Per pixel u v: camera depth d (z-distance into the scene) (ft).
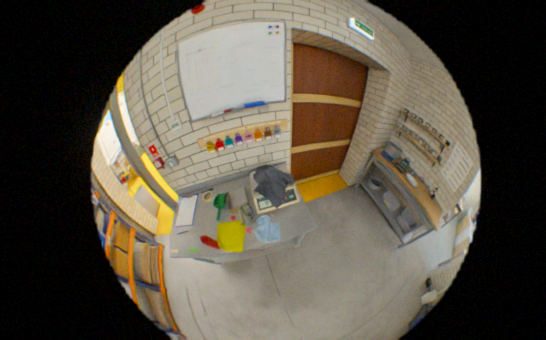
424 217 2.248
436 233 2.984
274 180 2.522
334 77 3.019
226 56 1.113
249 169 3.279
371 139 4.258
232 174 3.145
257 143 2.824
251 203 2.727
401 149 4.055
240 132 2.388
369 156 5.177
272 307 2.630
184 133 1.854
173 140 1.802
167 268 2.717
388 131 4.214
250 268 3.773
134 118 0.748
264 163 3.368
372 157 4.884
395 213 4.475
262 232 2.201
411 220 3.625
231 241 2.026
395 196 5.152
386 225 4.703
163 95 1.008
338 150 6.039
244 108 1.886
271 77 1.739
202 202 2.683
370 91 3.215
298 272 3.710
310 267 3.833
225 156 2.737
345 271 3.529
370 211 5.439
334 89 3.409
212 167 2.798
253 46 1.125
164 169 2.101
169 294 1.650
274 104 2.241
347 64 2.601
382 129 3.961
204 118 1.871
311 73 2.802
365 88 3.368
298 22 0.801
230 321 1.847
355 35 0.957
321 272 3.643
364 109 3.988
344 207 5.746
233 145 2.447
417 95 1.954
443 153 1.640
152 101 0.902
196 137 2.066
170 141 1.771
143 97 0.634
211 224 2.281
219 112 1.792
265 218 2.459
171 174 2.315
